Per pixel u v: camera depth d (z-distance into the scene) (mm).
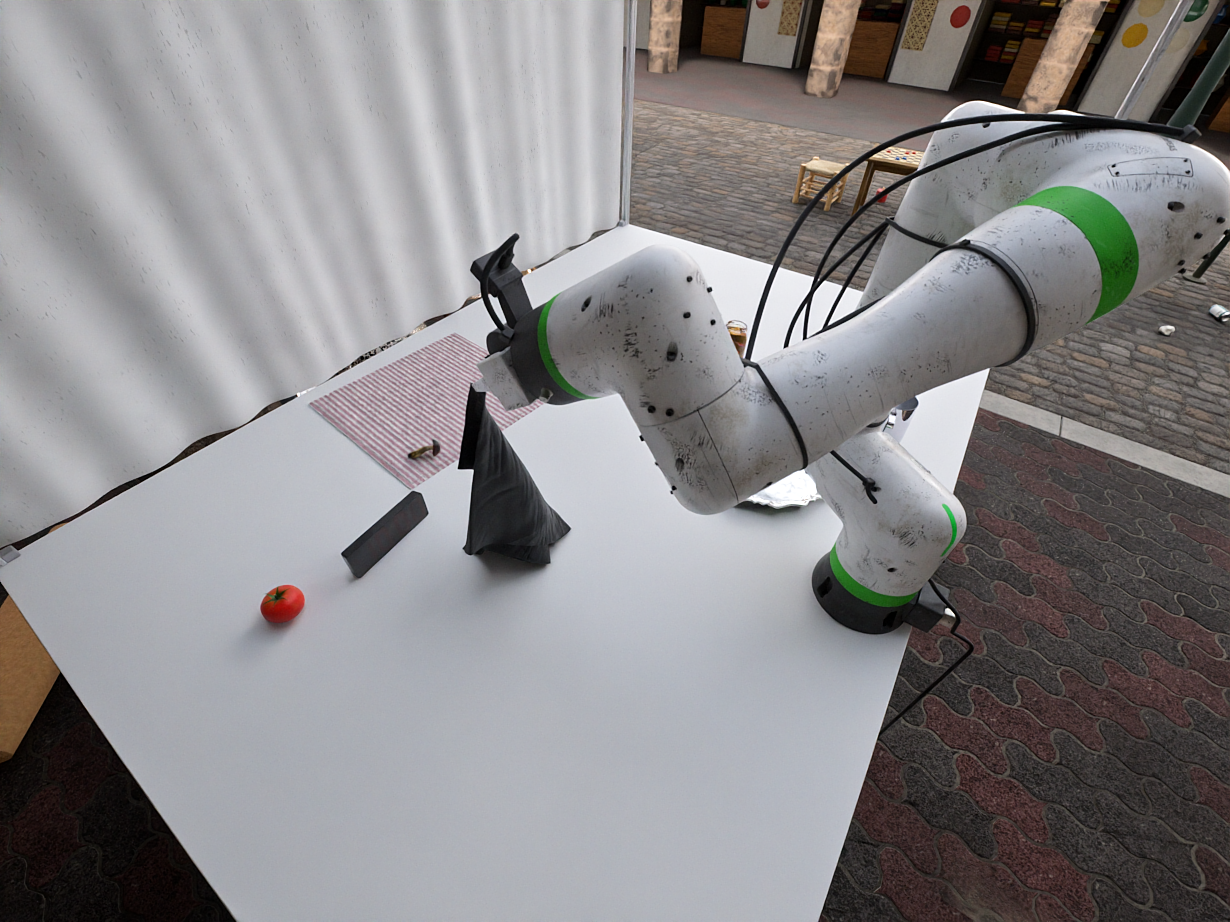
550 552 901
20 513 866
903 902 1186
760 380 434
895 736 1447
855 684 752
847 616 805
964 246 433
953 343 422
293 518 937
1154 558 1906
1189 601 1777
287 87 939
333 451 1061
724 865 597
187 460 1032
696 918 563
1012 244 414
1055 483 2174
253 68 889
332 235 1122
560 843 608
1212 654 1638
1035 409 2528
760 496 982
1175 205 401
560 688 737
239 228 957
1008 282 409
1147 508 2084
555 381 470
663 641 791
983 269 416
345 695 720
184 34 791
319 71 963
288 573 856
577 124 1570
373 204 1159
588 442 1101
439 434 1103
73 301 821
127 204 818
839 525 961
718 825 625
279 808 623
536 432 1119
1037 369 2788
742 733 701
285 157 987
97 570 847
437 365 1280
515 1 1227
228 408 1073
